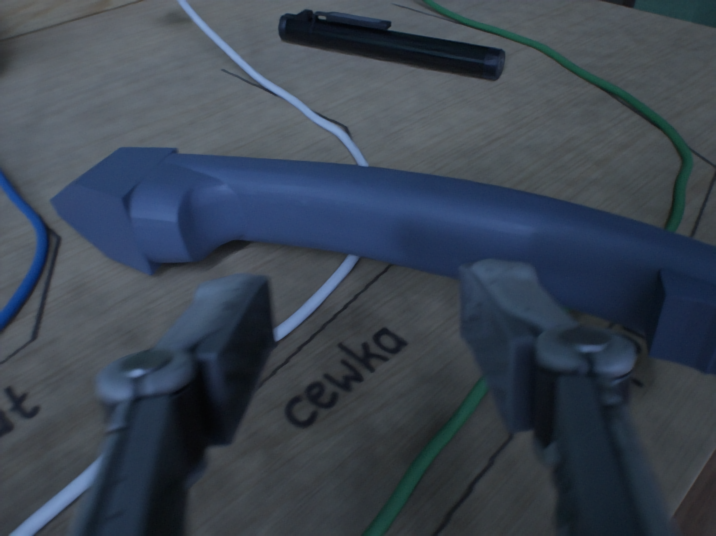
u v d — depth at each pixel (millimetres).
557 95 301
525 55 338
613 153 259
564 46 346
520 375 79
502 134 274
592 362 68
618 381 69
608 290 148
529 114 287
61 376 178
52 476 154
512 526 141
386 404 167
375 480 150
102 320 195
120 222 191
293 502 147
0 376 179
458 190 167
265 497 148
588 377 66
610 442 54
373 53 334
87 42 373
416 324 189
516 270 101
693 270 132
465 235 162
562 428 62
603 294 150
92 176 198
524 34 361
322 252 216
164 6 418
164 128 288
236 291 100
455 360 178
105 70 341
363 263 211
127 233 193
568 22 373
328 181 181
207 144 276
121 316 196
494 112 290
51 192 250
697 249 134
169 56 353
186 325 88
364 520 143
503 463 153
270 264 212
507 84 312
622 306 148
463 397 168
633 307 146
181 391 73
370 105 299
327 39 342
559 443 59
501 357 80
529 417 81
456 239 164
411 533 140
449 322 189
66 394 173
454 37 361
